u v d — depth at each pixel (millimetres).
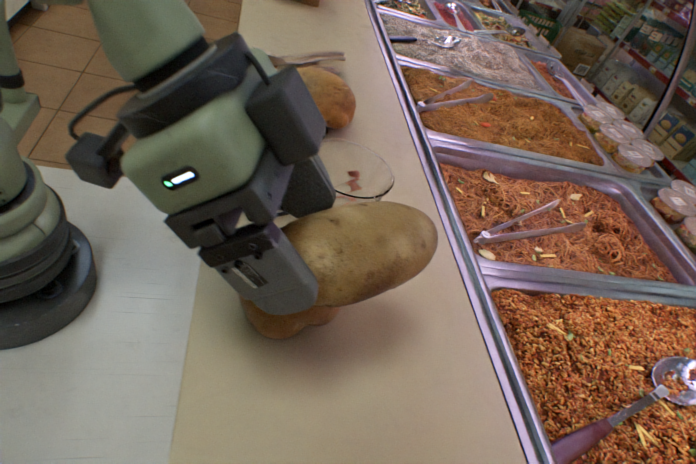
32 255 424
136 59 173
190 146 168
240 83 191
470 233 735
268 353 356
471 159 873
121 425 452
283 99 184
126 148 1651
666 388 557
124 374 488
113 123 1727
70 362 480
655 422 515
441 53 1166
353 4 1016
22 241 414
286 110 187
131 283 567
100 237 602
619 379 534
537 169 910
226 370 336
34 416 436
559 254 774
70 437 432
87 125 1676
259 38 752
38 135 1567
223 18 2671
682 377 580
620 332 601
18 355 470
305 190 281
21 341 470
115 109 1789
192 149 169
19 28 1986
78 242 535
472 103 1021
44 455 417
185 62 181
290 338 371
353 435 330
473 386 390
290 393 338
